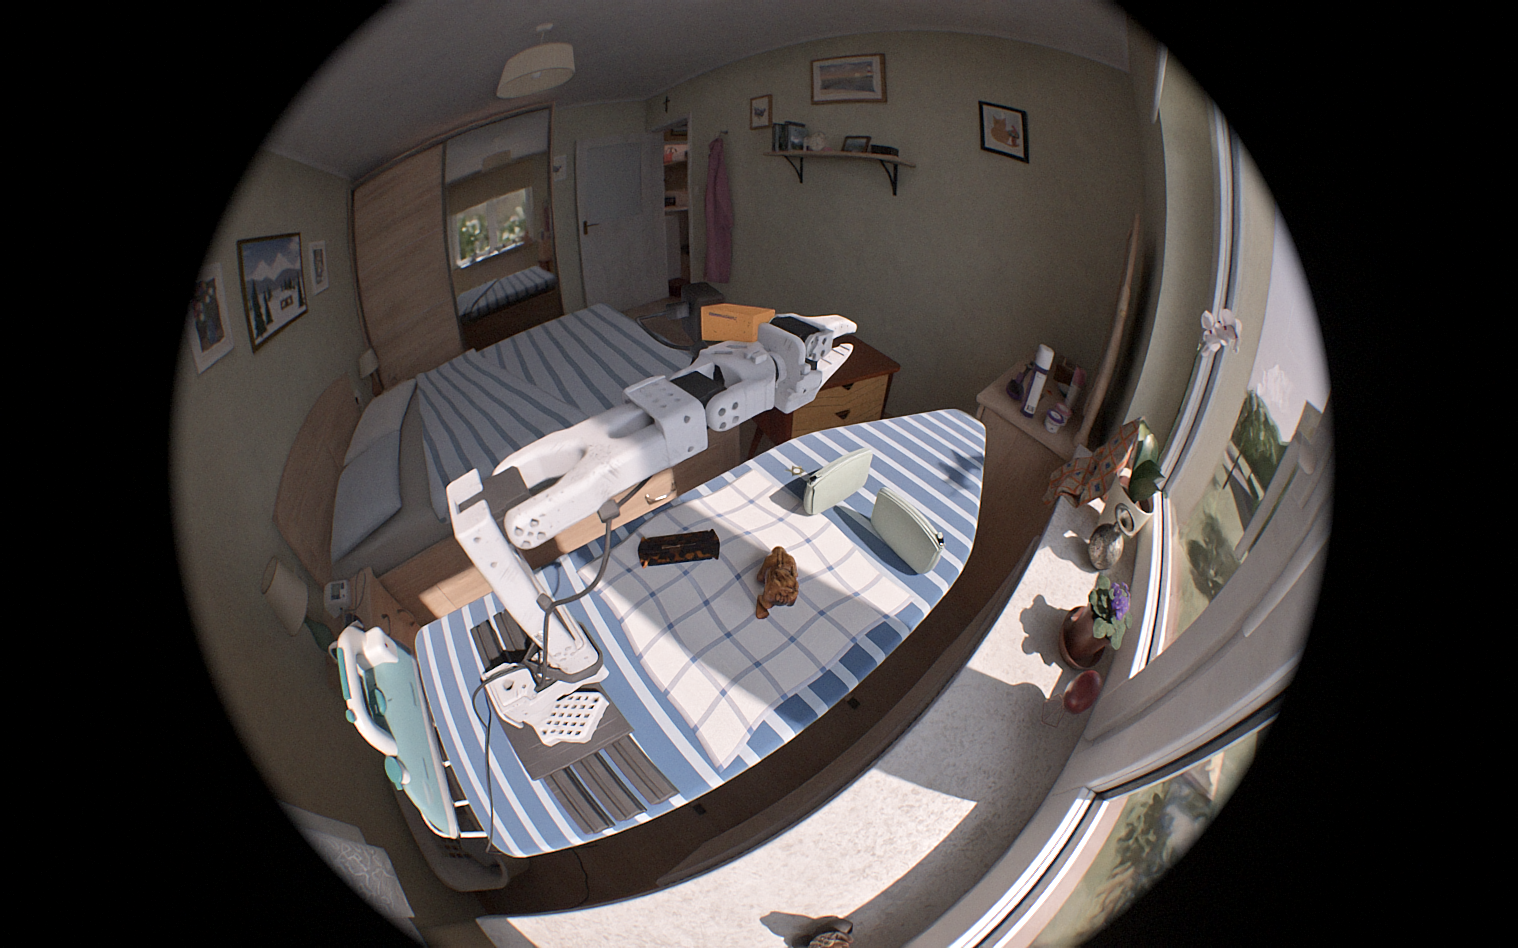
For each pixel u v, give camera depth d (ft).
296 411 2.066
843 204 5.893
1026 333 4.403
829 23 2.813
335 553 2.206
